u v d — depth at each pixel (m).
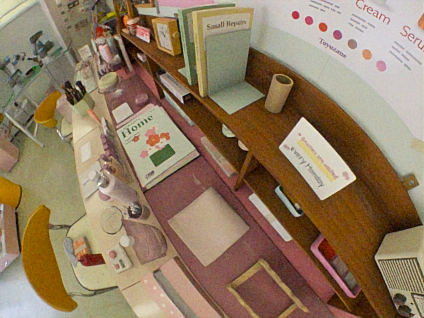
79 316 0.606
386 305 0.077
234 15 0.163
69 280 0.771
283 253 0.335
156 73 0.461
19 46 0.655
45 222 0.470
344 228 0.159
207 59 0.203
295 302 0.245
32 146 1.483
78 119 0.609
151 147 0.458
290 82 0.205
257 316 0.233
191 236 0.352
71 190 1.179
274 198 0.295
